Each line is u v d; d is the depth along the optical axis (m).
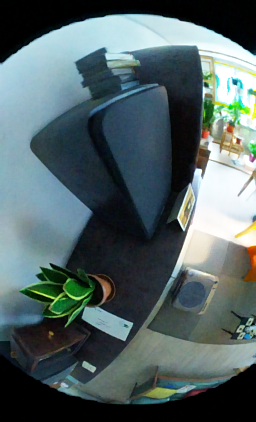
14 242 0.261
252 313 0.650
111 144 0.115
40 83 0.136
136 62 0.107
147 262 0.431
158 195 0.354
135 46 0.243
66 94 0.239
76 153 0.138
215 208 1.699
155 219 0.419
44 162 0.224
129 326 0.313
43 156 0.194
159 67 0.185
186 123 0.289
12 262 0.251
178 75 0.181
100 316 0.352
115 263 0.458
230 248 1.339
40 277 0.218
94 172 0.166
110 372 0.601
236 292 0.988
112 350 0.252
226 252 1.335
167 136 0.273
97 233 0.543
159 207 0.417
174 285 1.350
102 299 0.296
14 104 0.116
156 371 0.508
